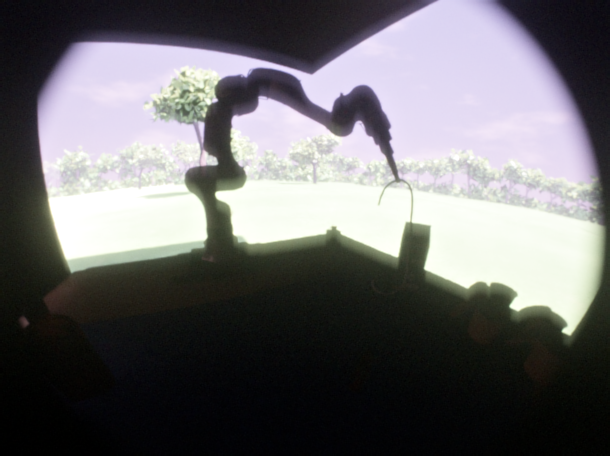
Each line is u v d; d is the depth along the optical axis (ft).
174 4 2.736
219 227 2.245
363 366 0.982
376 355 1.144
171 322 1.304
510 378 0.715
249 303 1.710
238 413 0.725
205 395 0.789
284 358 1.134
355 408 0.779
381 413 0.732
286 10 3.588
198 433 0.578
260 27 4.272
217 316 1.480
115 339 0.972
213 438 0.573
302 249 3.134
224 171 2.112
